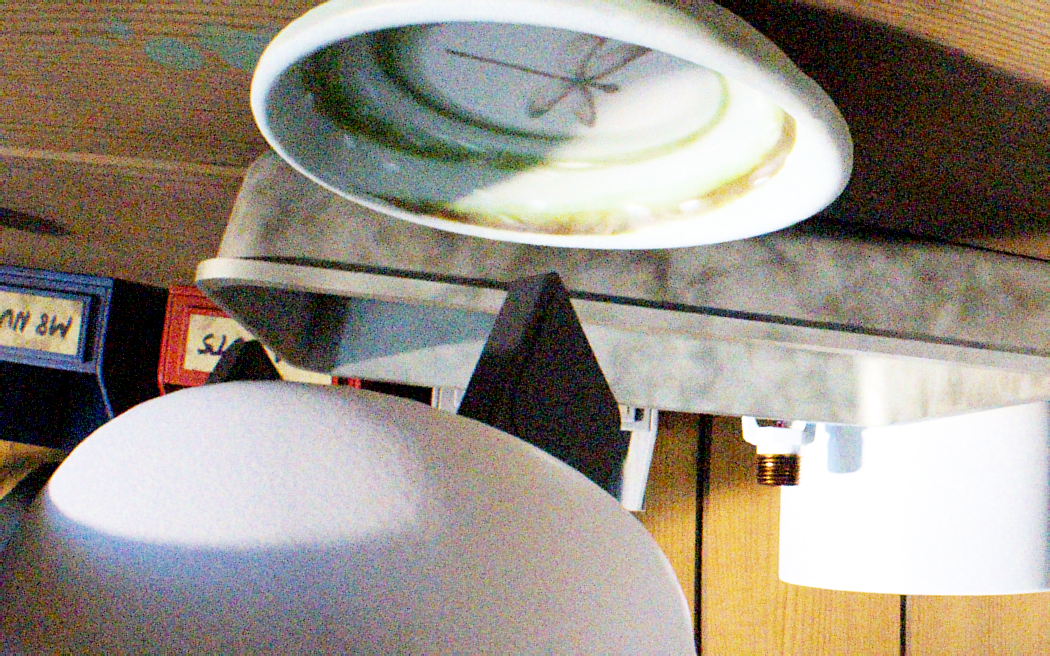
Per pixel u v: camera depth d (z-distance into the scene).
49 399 0.317
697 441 0.601
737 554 0.604
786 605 0.616
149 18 0.104
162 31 0.110
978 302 0.253
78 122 0.133
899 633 0.655
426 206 0.151
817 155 0.136
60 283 0.245
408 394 0.504
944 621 0.674
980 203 0.227
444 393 0.343
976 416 0.441
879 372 0.396
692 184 0.167
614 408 0.092
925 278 0.245
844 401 0.393
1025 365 0.251
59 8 0.092
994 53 0.152
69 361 0.245
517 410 0.070
